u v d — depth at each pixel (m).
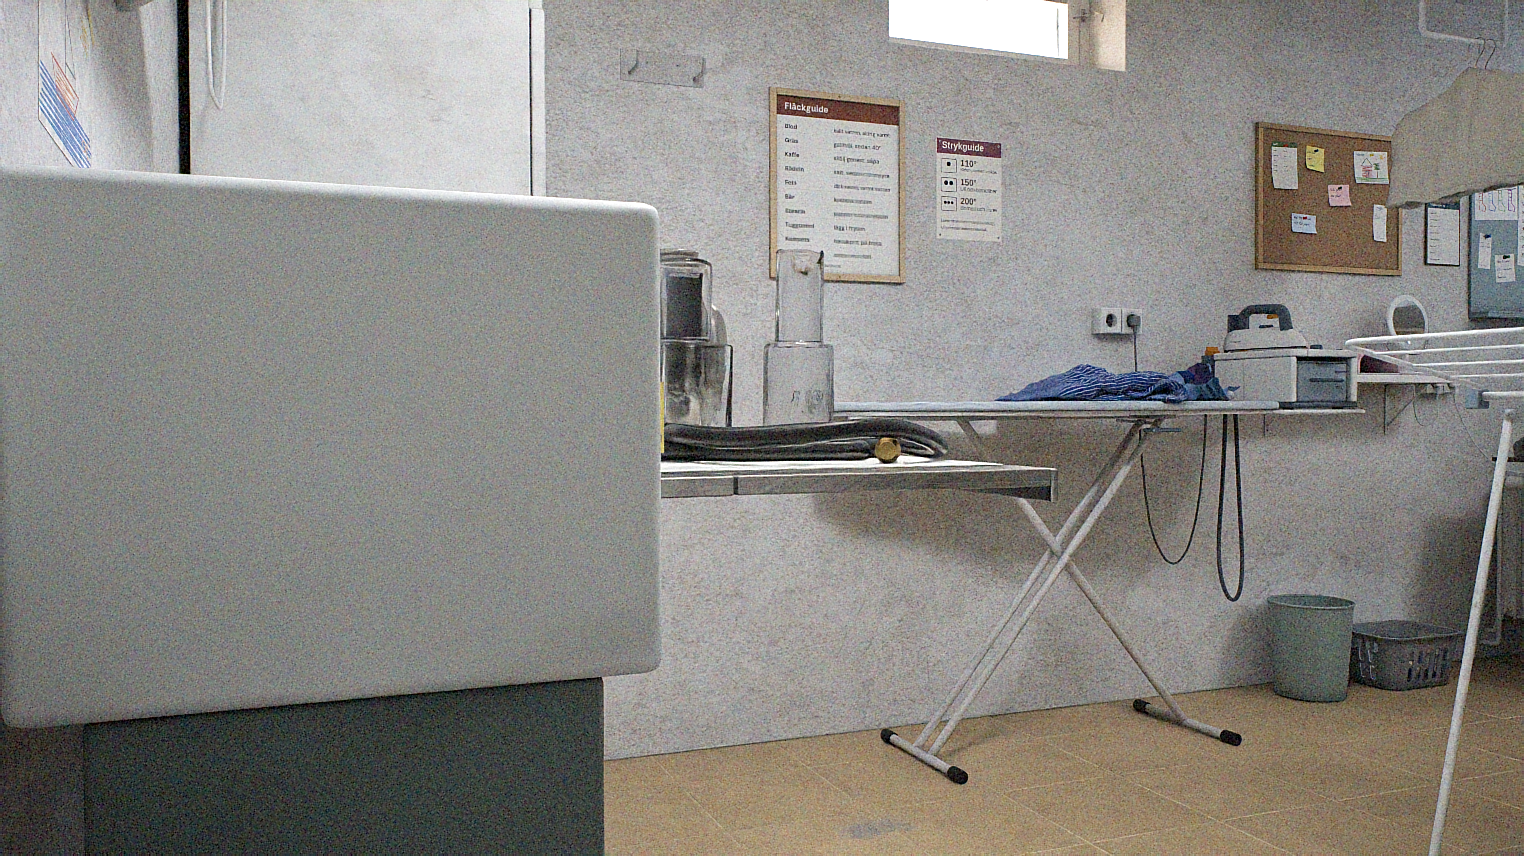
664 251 1.503
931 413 2.753
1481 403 1.798
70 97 1.092
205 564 0.698
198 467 0.695
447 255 0.746
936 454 1.133
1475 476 4.009
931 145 3.210
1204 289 3.565
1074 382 3.150
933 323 3.221
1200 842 2.342
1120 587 3.468
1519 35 4.052
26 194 0.661
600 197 2.873
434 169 2.132
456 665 0.752
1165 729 3.161
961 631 3.270
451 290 0.747
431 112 2.129
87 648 0.676
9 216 0.658
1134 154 3.461
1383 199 3.814
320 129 2.060
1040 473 1.013
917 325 3.203
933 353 3.223
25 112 0.921
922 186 3.201
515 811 0.783
